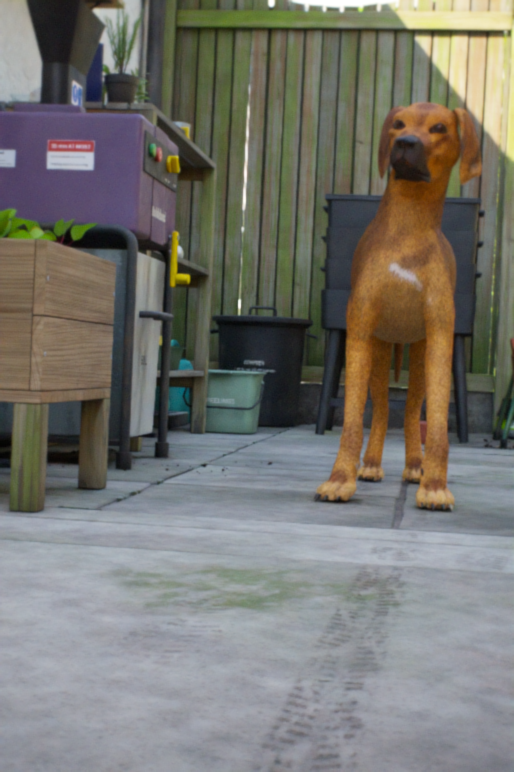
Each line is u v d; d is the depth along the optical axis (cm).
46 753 73.7
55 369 188.5
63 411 264.6
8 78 340.3
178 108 502.2
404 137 203.8
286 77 495.2
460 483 264.4
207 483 238.7
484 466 316.3
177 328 503.2
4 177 262.1
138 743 76.4
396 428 490.8
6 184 262.1
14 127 261.6
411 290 216.4
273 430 439.0
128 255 258.3
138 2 478.0
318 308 495.0
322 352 495.1
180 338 503.1
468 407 486.7
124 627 108.8
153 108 307.8
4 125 261.9
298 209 495.3
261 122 496.7
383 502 220.1
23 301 182.2
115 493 214.8
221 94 498.8
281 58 495.2
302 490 233.9
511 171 479.0
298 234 495.4
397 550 162.6
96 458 218.0
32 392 182.3
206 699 87.0
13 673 91.6
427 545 168.5
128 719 81.3
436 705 88.3
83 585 127.6
